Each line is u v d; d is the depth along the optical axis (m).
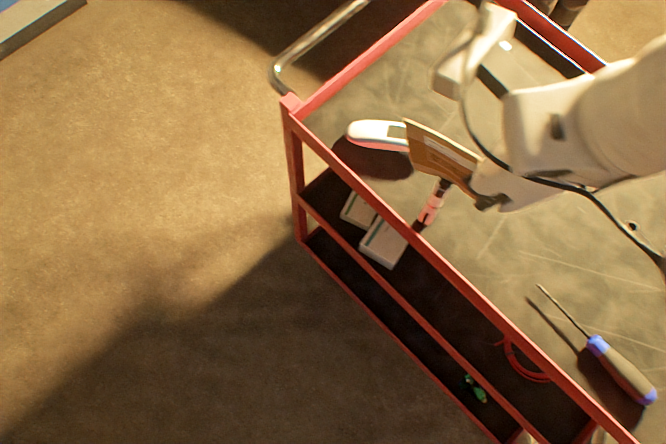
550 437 1.019
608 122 0.379
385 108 0.882
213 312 1.582
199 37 1.903
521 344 0.746
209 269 1.625
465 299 1.104
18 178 1.710
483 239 0.811
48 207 1.680
